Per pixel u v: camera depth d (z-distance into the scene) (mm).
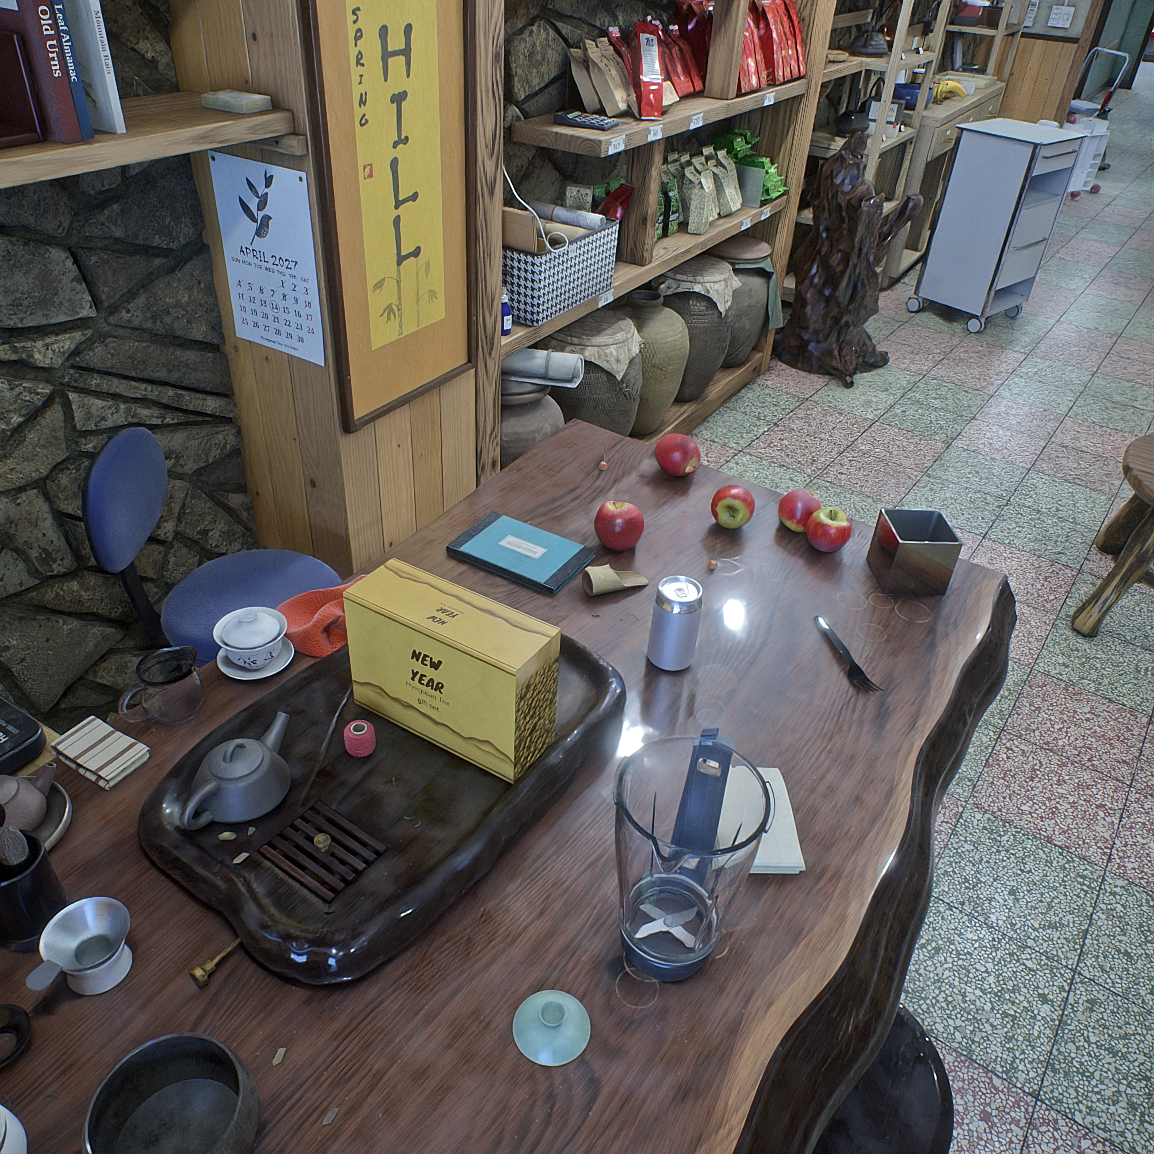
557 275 2385
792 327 4151
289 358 1871
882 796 1159
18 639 1763
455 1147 809
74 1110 817
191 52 1622
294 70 1528
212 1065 834
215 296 1890
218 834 1005
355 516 2040
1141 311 5068
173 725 1191
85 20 1284
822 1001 942
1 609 1720
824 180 3946
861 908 1026
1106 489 3426
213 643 1744
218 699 1232
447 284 2017
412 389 2039
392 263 1846
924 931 1886
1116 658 2630
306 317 1785
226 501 2105
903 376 4170
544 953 962
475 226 2044
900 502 3268
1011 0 5487
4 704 1196
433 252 1941
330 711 1163
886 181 4876
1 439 1608
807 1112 895
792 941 989
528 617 1056
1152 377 4318
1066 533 3160
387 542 2174
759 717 1260
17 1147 748
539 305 2364
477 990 926
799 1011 926
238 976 924
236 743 1017
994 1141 1568
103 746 1129
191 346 1906
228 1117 812
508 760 1061
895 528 1540
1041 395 4083
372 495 2065
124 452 1684
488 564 1496
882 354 4204
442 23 1737
